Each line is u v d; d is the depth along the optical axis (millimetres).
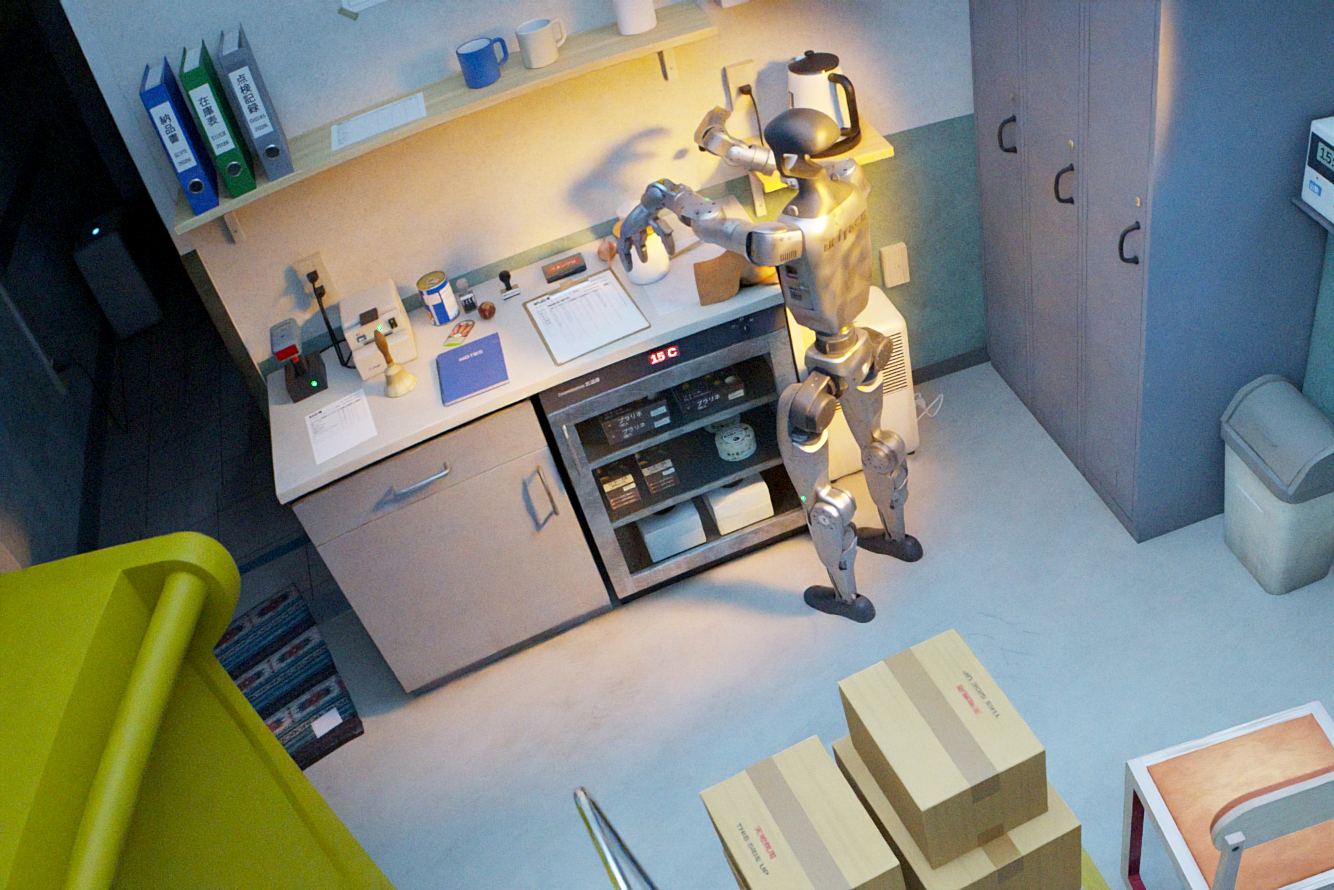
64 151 3731
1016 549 3280
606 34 2259
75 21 1623
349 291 2466
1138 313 2683
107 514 3414
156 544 1537
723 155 2354
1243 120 2325
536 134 2425
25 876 1282
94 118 4056
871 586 3206
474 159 2390
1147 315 2658
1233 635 3146
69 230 3672
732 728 2969
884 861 1964
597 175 2590
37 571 1512
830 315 2393
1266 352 2934
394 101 2149
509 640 2975
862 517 3335
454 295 2622
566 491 2794
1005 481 3414
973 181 3137
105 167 4247
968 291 3440
